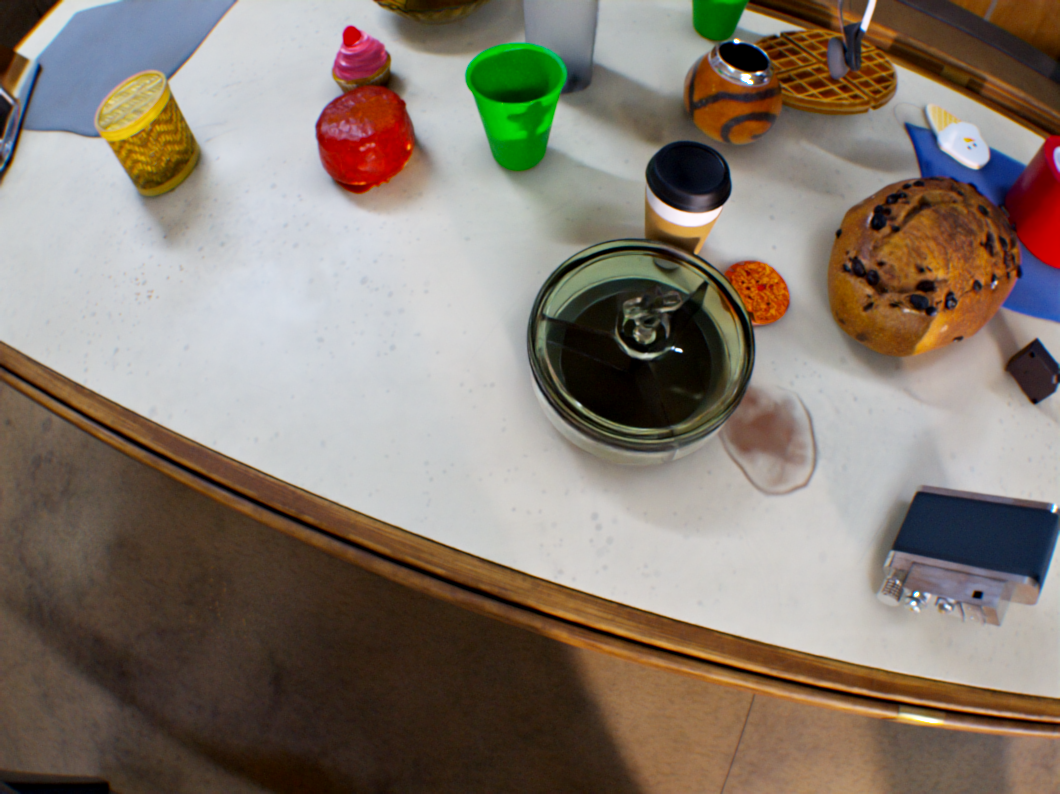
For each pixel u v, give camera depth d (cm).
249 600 117.7
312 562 121.1
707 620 46.6
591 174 61.7
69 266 58.6
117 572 118.1
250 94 67.3
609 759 107.9
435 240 58.7
